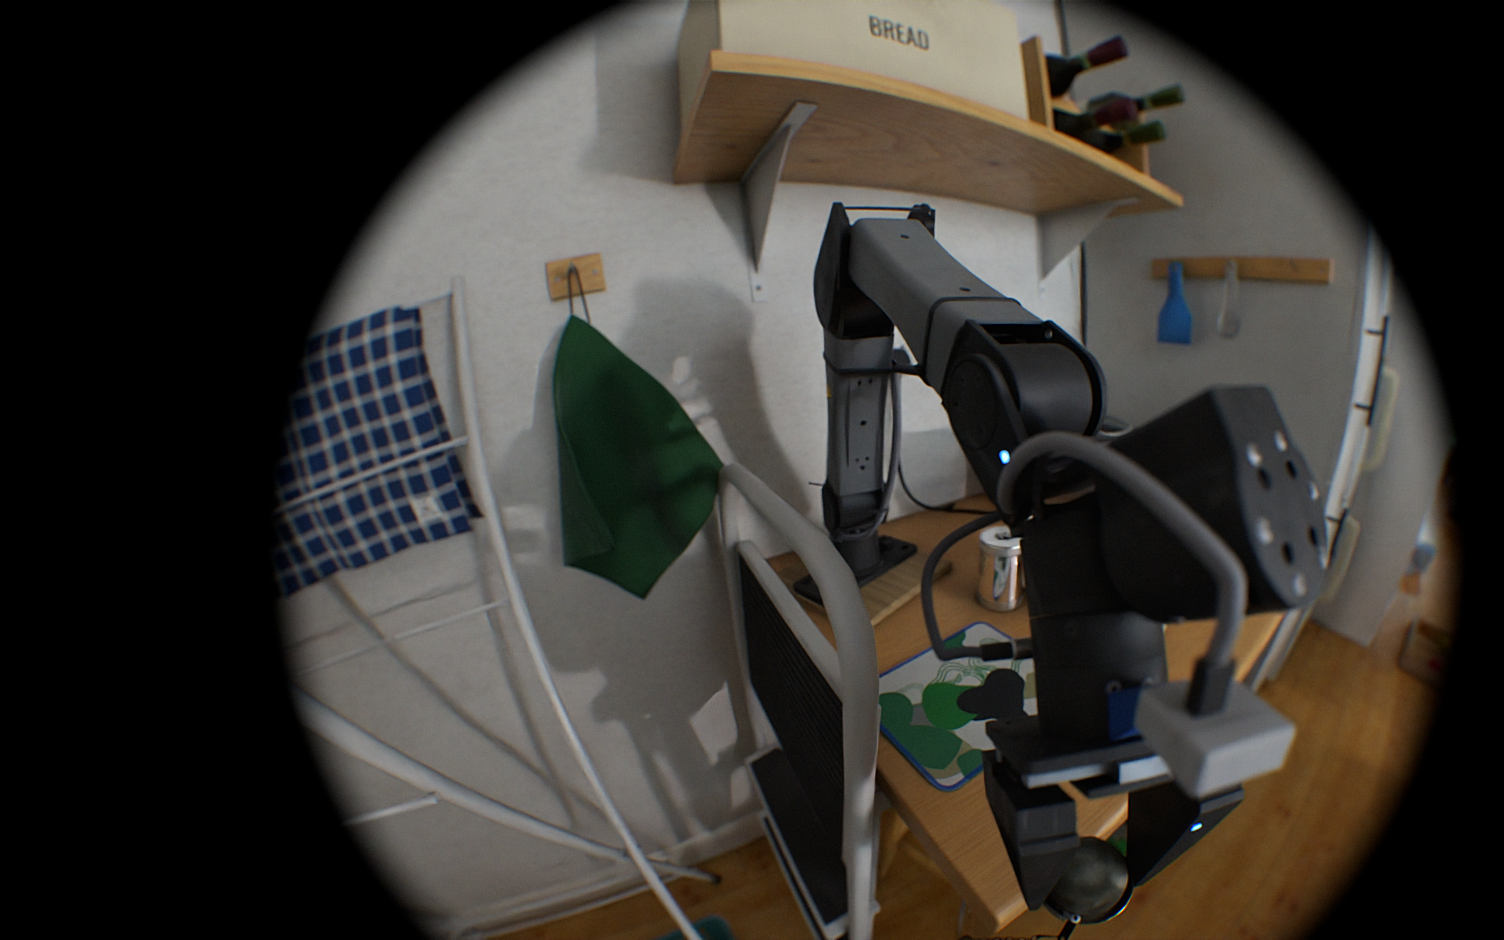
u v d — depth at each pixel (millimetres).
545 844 668
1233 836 750
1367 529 1090
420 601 448
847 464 484
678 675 705
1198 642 424
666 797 782
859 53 281
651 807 771
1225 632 91
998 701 395
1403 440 900
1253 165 434
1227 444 97
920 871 850
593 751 665
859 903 400
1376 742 803
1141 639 155
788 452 667
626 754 702
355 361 293
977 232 679
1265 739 85
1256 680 718
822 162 448
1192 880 692
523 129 318
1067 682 165
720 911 773
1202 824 141
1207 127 461
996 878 247
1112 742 147
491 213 345
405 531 385
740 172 444
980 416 191
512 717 569
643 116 381
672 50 352
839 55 275
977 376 185
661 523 576
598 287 442
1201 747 89
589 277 432
